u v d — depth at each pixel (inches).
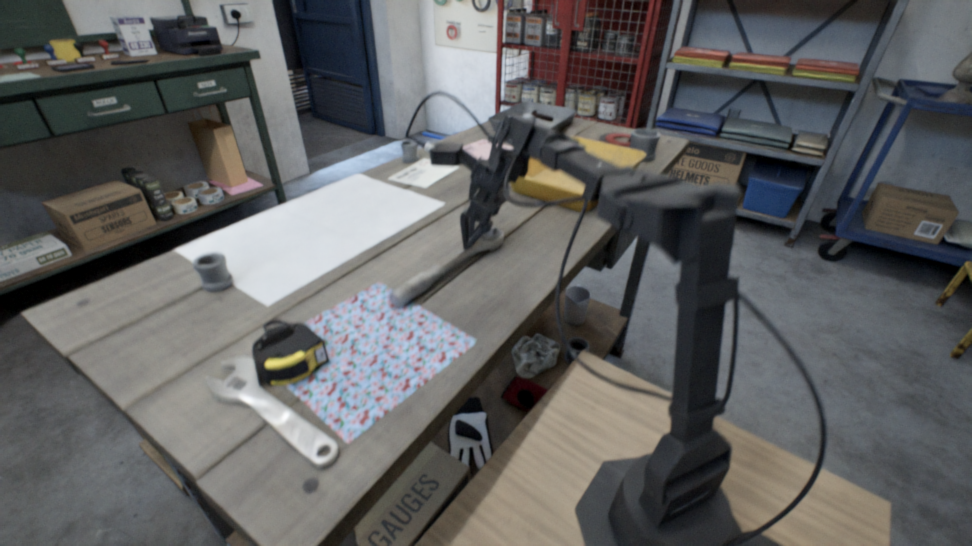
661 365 69.16
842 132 85.45
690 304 16.23
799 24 94.97
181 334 23.73
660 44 101.45
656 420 28.40
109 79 70.53
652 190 17.63
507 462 25.77
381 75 145.50
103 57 75.76
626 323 65.97
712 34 104.07
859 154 99.69
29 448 55.22
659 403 29.51
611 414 28.70
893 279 90.15
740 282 88.08
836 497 24.48
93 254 77.47
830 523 23.32
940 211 84.51
